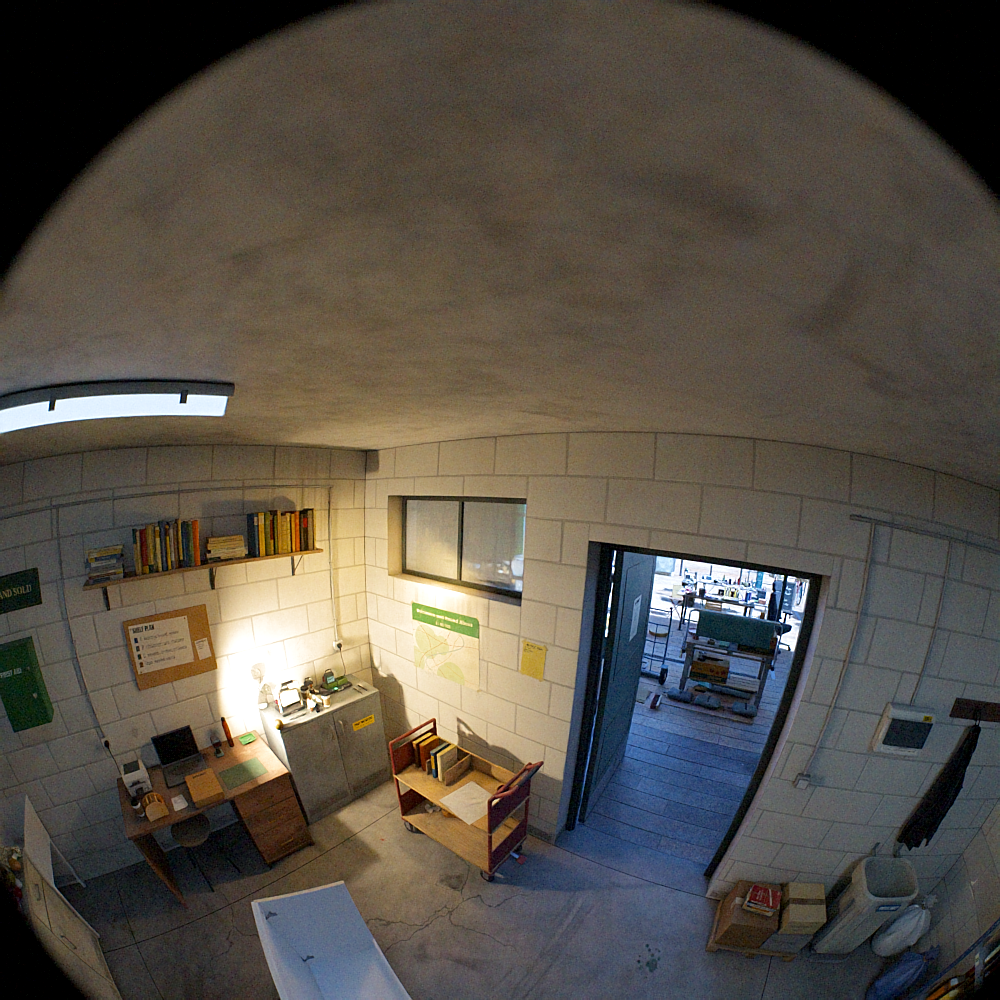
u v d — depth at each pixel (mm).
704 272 376
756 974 1002
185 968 558
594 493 1784
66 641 913
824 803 1304
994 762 662
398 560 2792
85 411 403
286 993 507
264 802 1640
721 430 1337
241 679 2025
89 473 966
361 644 2934
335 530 2573
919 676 1024
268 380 833
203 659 1764
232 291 355
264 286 376
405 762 2234
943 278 130
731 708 4136
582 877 1989
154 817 1018
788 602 8368
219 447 1688
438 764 2127
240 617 2002
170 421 977
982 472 621
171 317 344
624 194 250
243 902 1266
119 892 703
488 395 1193
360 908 1549
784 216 205
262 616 2147
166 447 1381
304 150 136
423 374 956
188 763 1526
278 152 123
